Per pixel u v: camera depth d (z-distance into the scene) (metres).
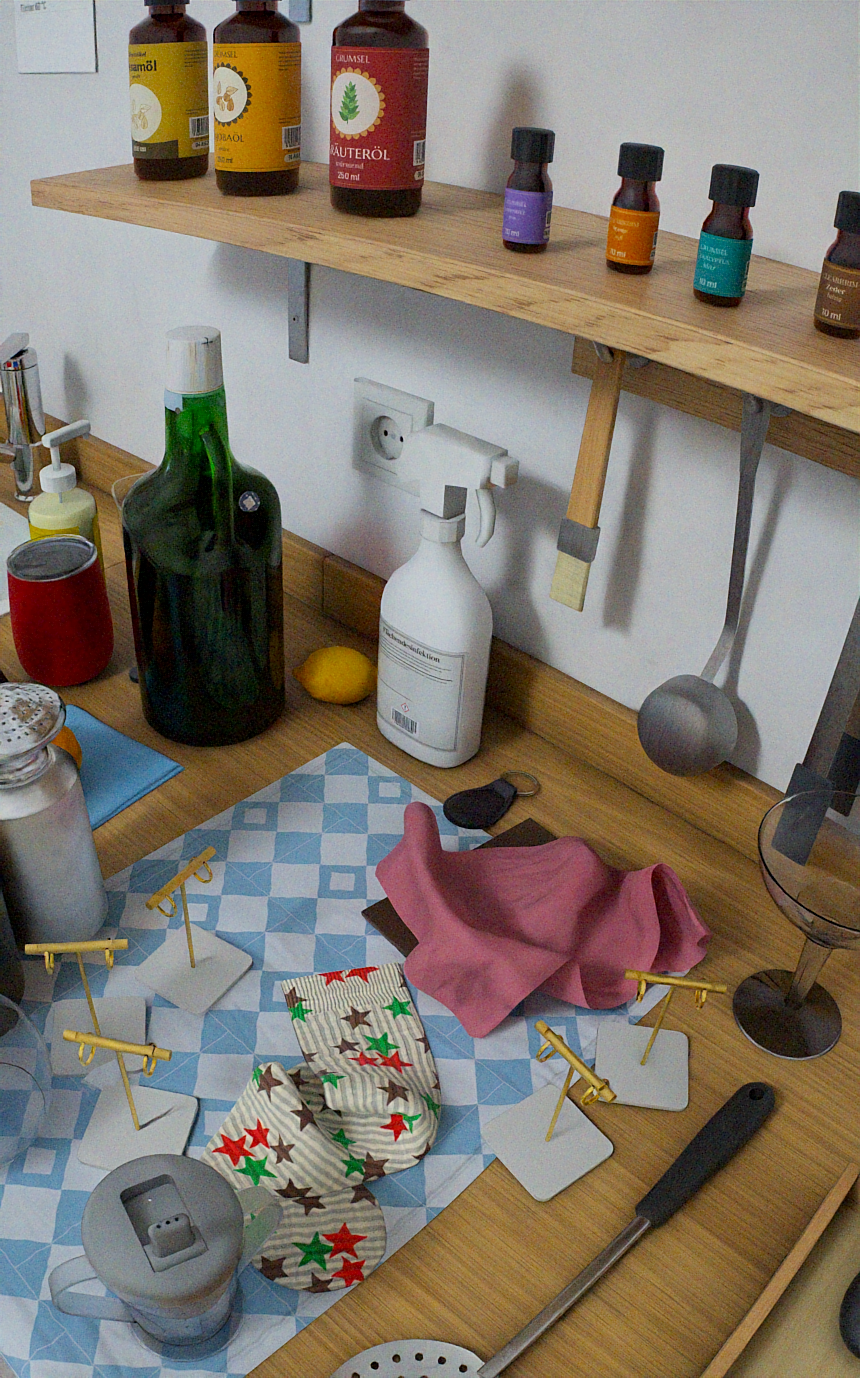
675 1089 0.623
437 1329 0.508
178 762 0.861
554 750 0.887
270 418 1.002
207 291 0.985
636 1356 0.494
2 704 0.615
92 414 1.236
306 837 0.796
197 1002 0.666
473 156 0.706
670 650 0.784
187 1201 0.450
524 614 0.878
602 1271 0.524
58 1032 0.642
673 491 0.721
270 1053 0.643
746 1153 0.590
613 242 0.508
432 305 0.799
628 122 0.610
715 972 0.701
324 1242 0.541
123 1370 0.481
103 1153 0.577
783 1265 0.498
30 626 0.889
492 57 0.653
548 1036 0.551
